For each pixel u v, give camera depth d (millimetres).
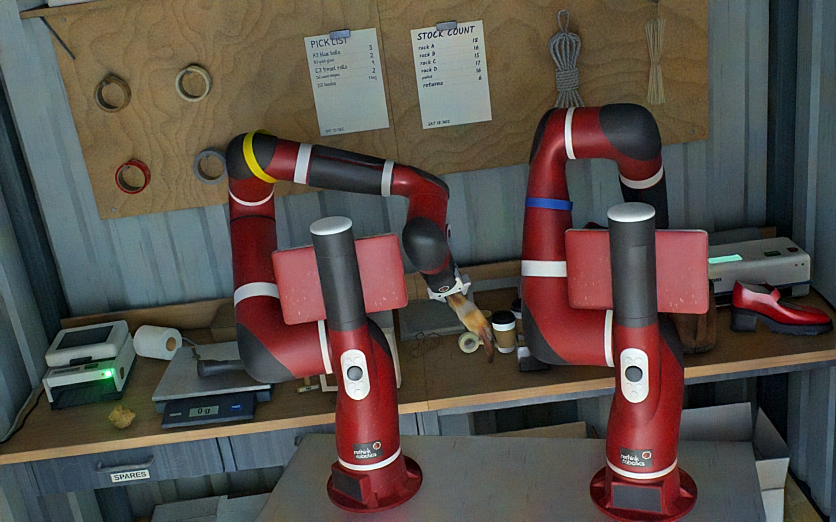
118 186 2741
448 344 2593
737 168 2853
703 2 2653
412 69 2705
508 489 1912
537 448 2036
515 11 2651
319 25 2653
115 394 2526
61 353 2533
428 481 1975
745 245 2628
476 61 2699
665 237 1638
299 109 2742
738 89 2762
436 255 1950
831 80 2467
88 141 2763
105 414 2477
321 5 2633
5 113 2719
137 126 2750
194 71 2624
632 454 1742
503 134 2784
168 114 2738
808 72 2600
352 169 1976
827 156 2551
